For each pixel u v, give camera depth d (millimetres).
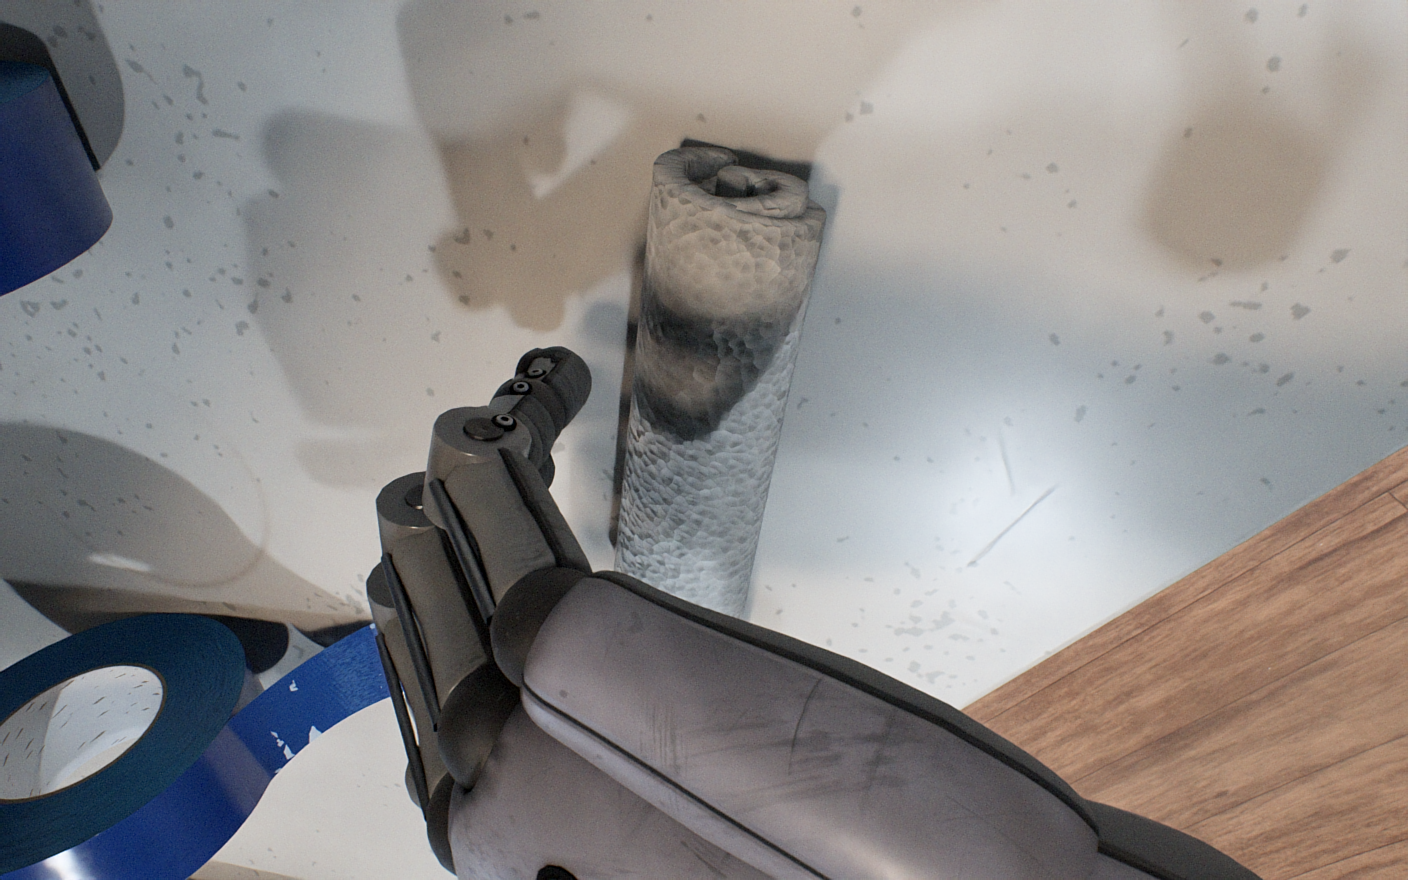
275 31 216
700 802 104
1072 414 228
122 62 227
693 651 107
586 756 112
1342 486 1207
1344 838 1522
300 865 406
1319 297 203
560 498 273
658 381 206
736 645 108
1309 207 194
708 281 188
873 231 213
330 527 297
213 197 242
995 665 274
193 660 311
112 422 290
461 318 247
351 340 257
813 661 108
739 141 209
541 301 239
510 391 157
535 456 149
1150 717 1468
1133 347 216
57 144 205
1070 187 201
